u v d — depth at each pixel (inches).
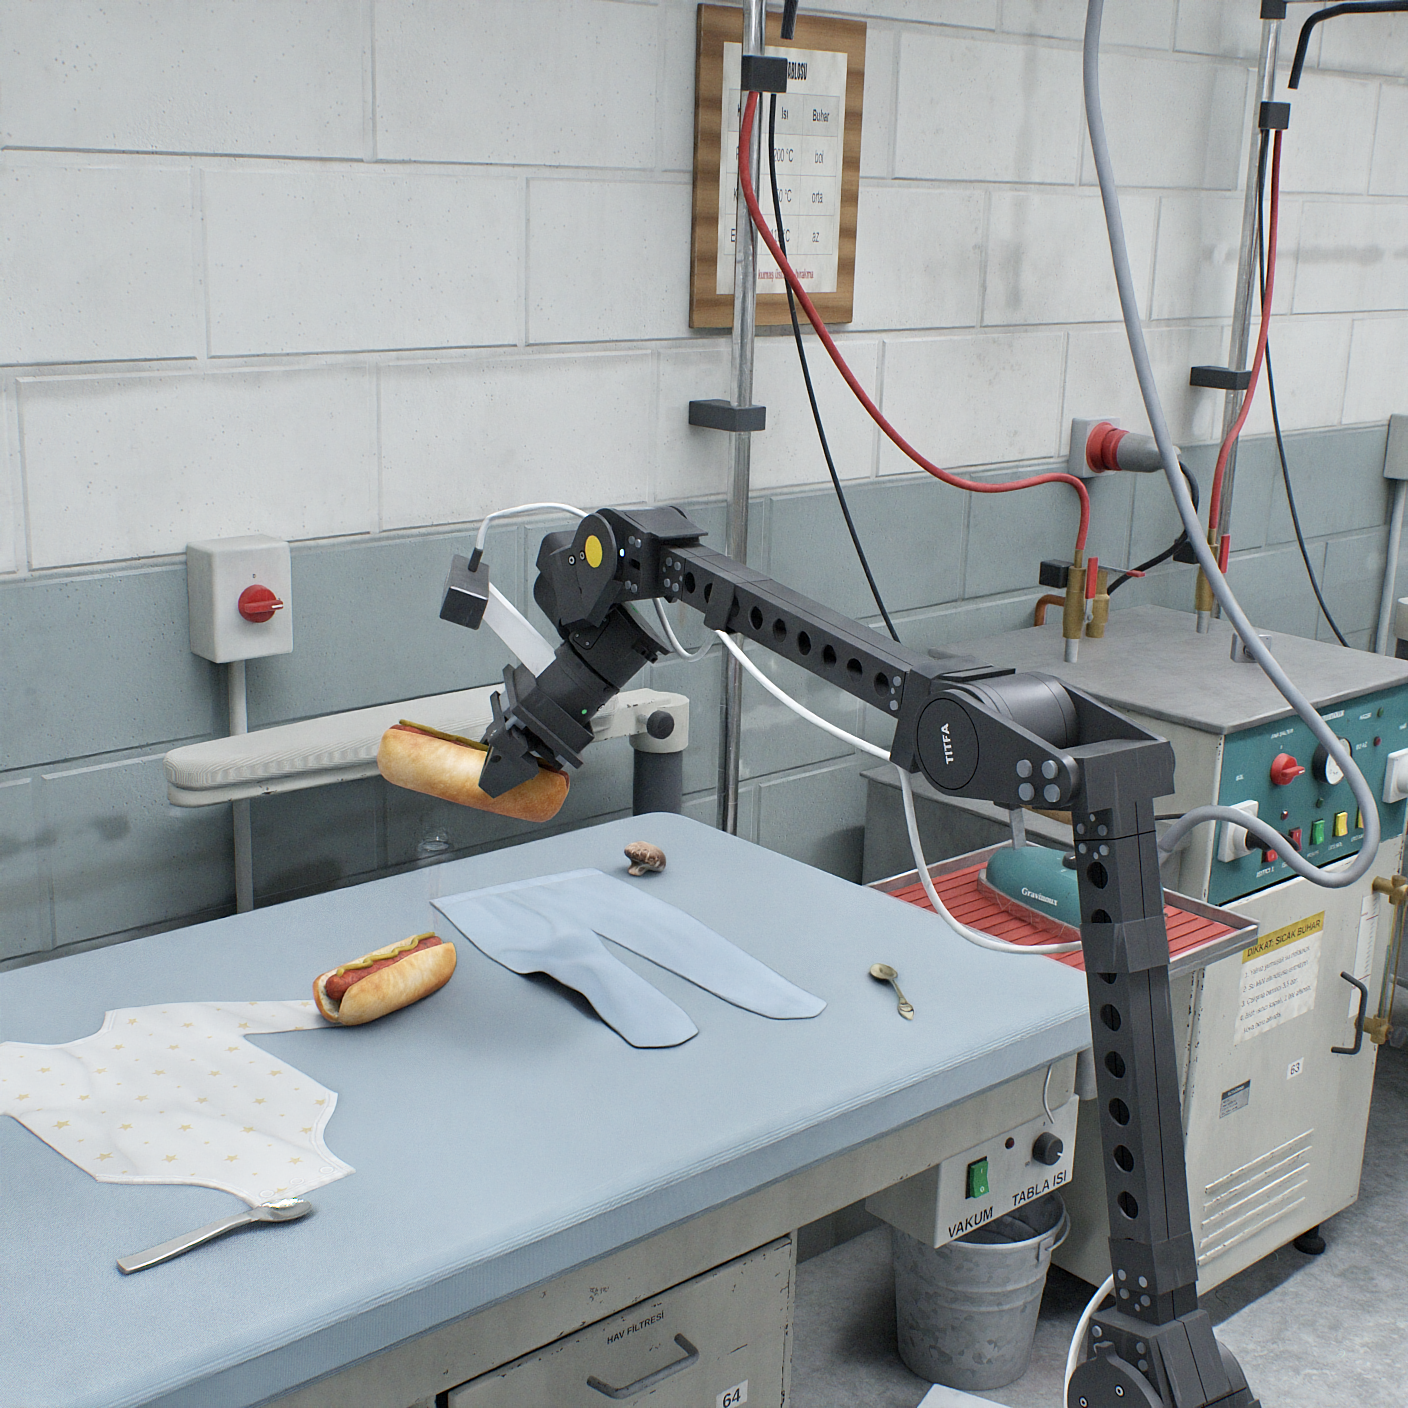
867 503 105.58
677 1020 66.95
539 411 89.35
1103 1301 113.57
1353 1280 116.67
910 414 106.30
